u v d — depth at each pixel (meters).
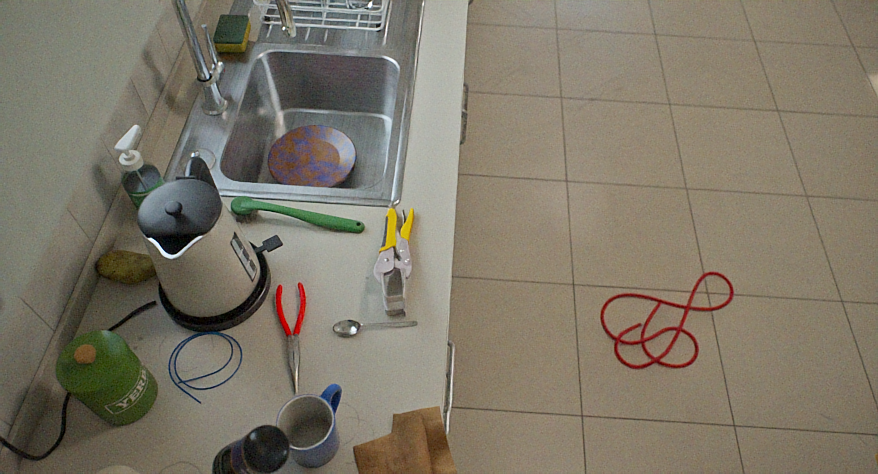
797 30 3.025
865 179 2.502
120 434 0.973
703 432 1.911
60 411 0.990
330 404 0.931
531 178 2.458
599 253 2.269
